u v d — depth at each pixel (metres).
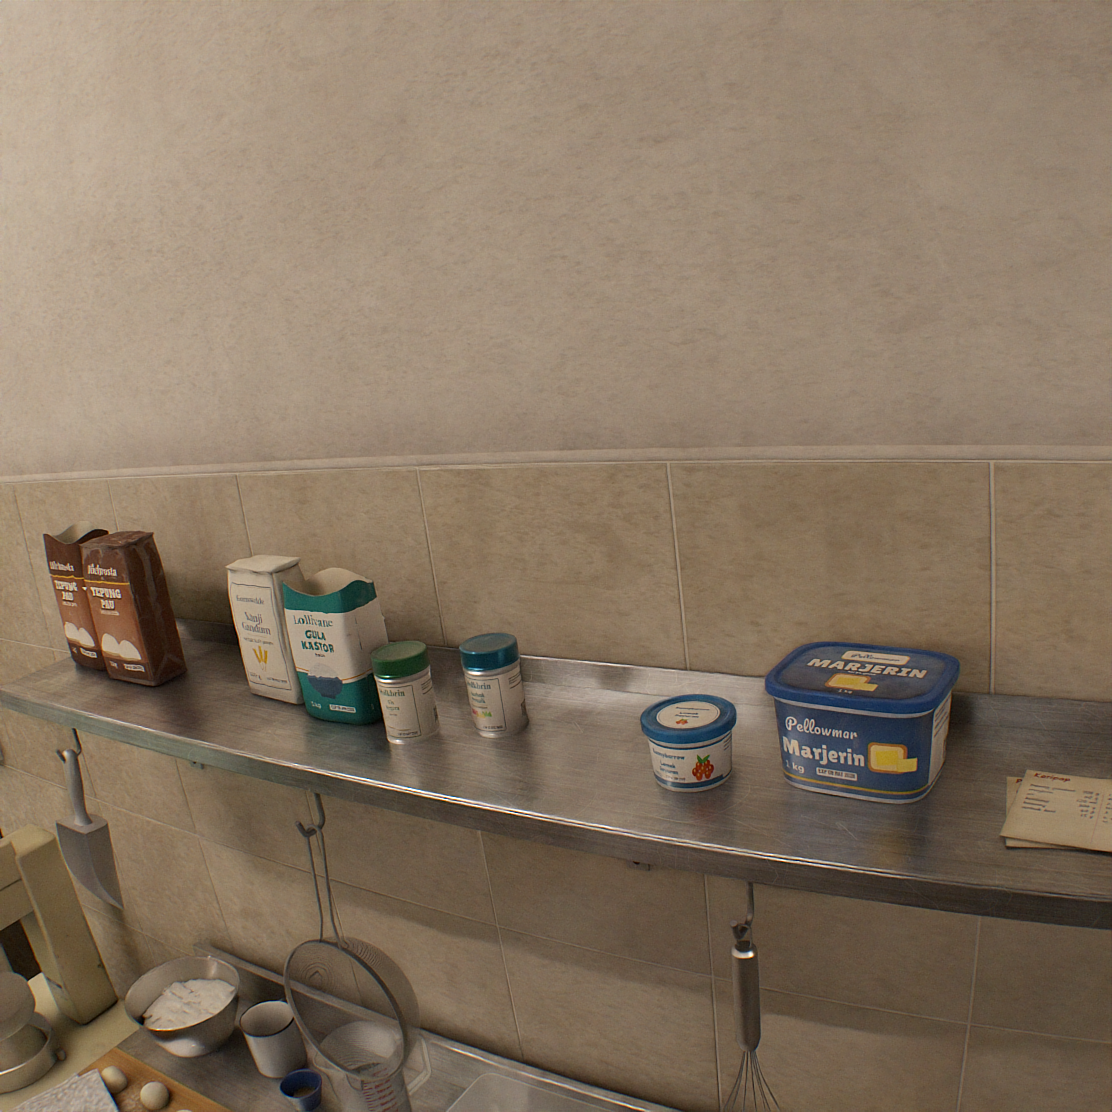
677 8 0.820
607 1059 1.252
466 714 1.051
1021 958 0.911
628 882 1.138
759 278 0.864
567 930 1.211
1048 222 0.725
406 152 1.007
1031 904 0.631
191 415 1.293
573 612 1.065
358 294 1.093
